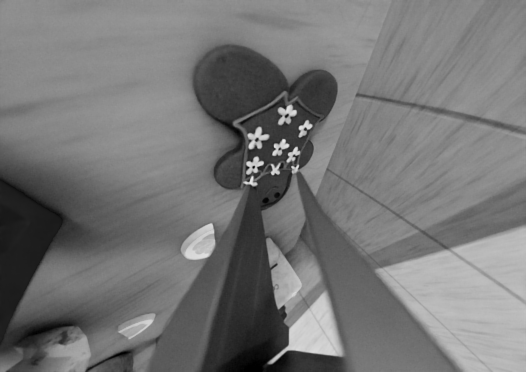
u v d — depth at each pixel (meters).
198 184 0.087
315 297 0.413
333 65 0.089
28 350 0.074
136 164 0.060
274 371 0.057
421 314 0.214
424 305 0.203
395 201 0.180
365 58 0.101
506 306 0.124
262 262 0.072
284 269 0.242
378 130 0.162
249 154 0.087
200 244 0.122
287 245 0.409
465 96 0.100
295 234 0.373
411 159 0.146
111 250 0.080
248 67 0.056
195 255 0.130
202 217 0.109
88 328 0.112
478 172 0.110
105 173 0.056
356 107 0.172
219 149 0.080
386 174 0.175
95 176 0.054
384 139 0.161
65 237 0.061
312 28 0.066
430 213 0.151
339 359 0.073
